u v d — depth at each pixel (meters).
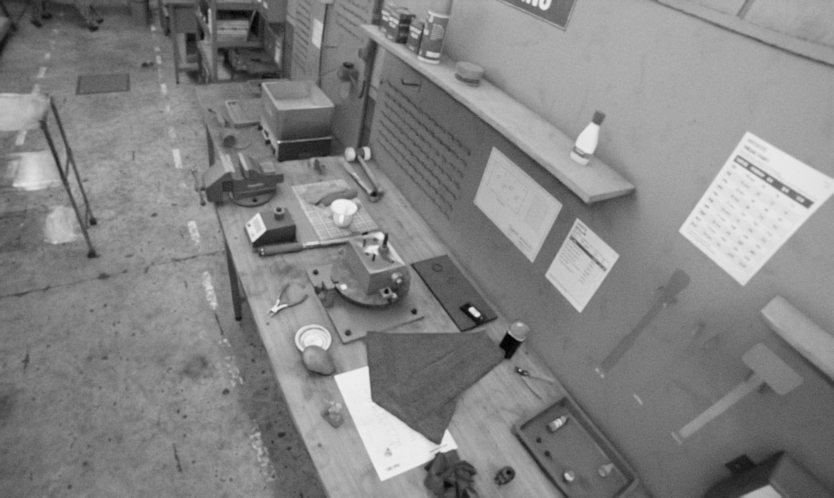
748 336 0.723
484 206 1.334
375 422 0.998
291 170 1.721
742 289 0.720
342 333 1.159
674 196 0.807
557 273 1.133
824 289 0.605
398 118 1.657
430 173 1.542
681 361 0.857
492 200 1.297
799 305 0.640
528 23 1.019
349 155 1.830
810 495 0.627
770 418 0.708
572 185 0.820
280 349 1.091
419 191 1.639
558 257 1.118
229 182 1.435
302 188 1.637
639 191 0.875
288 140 1.860
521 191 1.184
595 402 1.096
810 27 0.568
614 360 1.019
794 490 0.627
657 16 0.742
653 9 0.745
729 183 0.705
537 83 1.046
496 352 1.236
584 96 0.938
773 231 0.655
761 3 0.610
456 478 0.912
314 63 2.292
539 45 1.009
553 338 1.193
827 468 0.645
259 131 2.106
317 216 1.529
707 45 0.679
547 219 1.124
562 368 1.183
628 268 0.939
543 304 1.202
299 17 2.366
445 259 1.493
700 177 0.751
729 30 0.643
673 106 0.765
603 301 1.019
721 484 0.787
